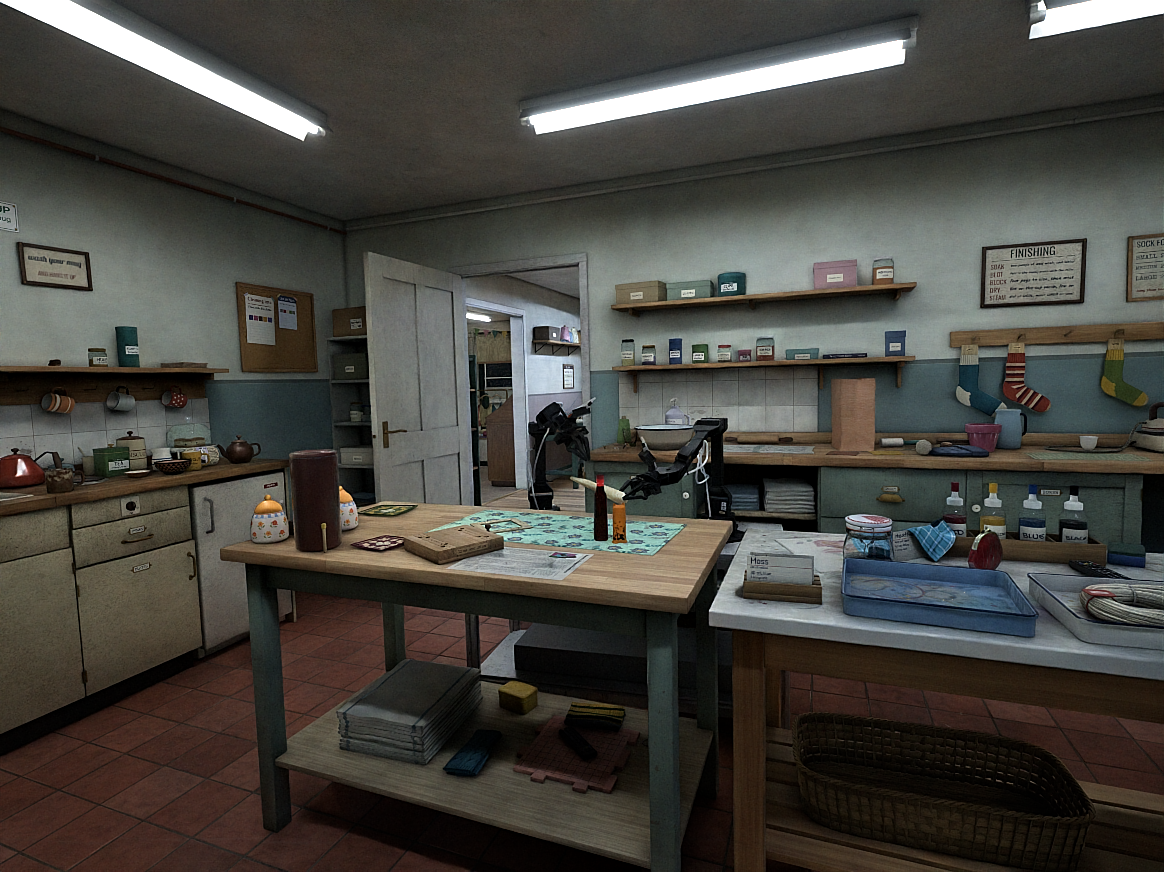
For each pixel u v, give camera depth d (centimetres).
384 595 156.6
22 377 267.1
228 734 227.6
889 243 320.5
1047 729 216.9
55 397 271.8
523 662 239.3
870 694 243.9
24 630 219.0
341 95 256.7
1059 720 222.4
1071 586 121.9
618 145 319.0
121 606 249.5
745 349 338.8
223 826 179.5
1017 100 278.5
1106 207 286.4
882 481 271.2
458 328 413.1
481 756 169.7
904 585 129.4
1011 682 106.1
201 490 282.5
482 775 165.3
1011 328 303.9
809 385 339.6
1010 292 302.2
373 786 162.0
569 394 862.4
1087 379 294.3
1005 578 123.9
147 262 318.6
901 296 320.4
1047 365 299.7
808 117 290.8
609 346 381.6
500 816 149.4
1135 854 126.9
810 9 205.3
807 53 219.4
